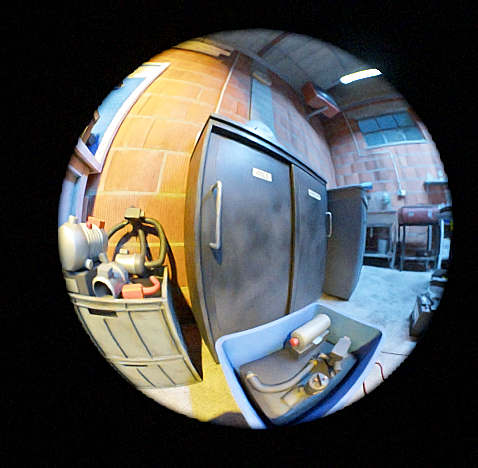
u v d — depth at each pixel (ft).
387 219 3.723
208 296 1.032
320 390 0.305
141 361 0.348
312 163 4.852
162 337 0.576
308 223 2.004
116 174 1.027
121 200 1.151
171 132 1.543
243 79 2.435
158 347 0.521
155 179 1.515
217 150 1.076
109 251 1.006
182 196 1.833
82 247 0.274
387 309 1.399
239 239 1.254
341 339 0.754
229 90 2.180
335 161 7.213
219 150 1.089
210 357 1.111
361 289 2.719
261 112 2.861
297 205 1.797
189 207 1.212
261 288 1.441
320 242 2.354
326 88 5.433
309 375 0.577
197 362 0.956
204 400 0.368
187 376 0.581
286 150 1.600
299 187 1.845
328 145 7.311
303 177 1.947
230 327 1.151
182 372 0.568
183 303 1.770
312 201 2.123
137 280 0.966
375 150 4.589
